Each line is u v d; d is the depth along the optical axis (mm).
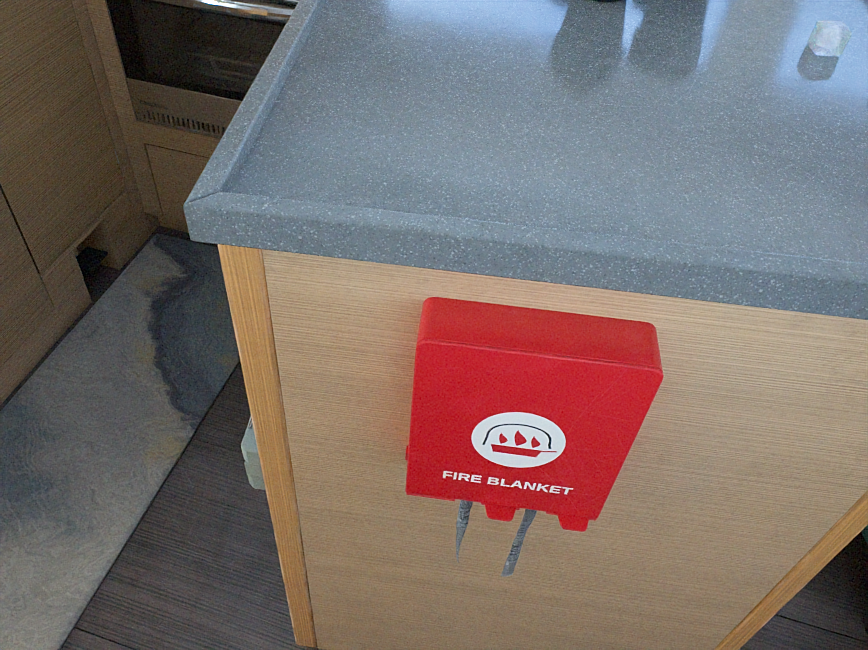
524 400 540
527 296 528
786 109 641
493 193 537
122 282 1764
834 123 627
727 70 688
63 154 1502
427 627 998
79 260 1694
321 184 537
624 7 782
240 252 533
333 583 935
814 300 478
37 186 1451
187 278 1783
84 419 1480
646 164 571
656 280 484
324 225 488
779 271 466
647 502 701
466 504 664
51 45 1396
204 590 1250
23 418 1476
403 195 531
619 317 531
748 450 623
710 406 588
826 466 624
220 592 1249
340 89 636
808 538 709
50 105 1432
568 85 656
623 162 572
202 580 1262
